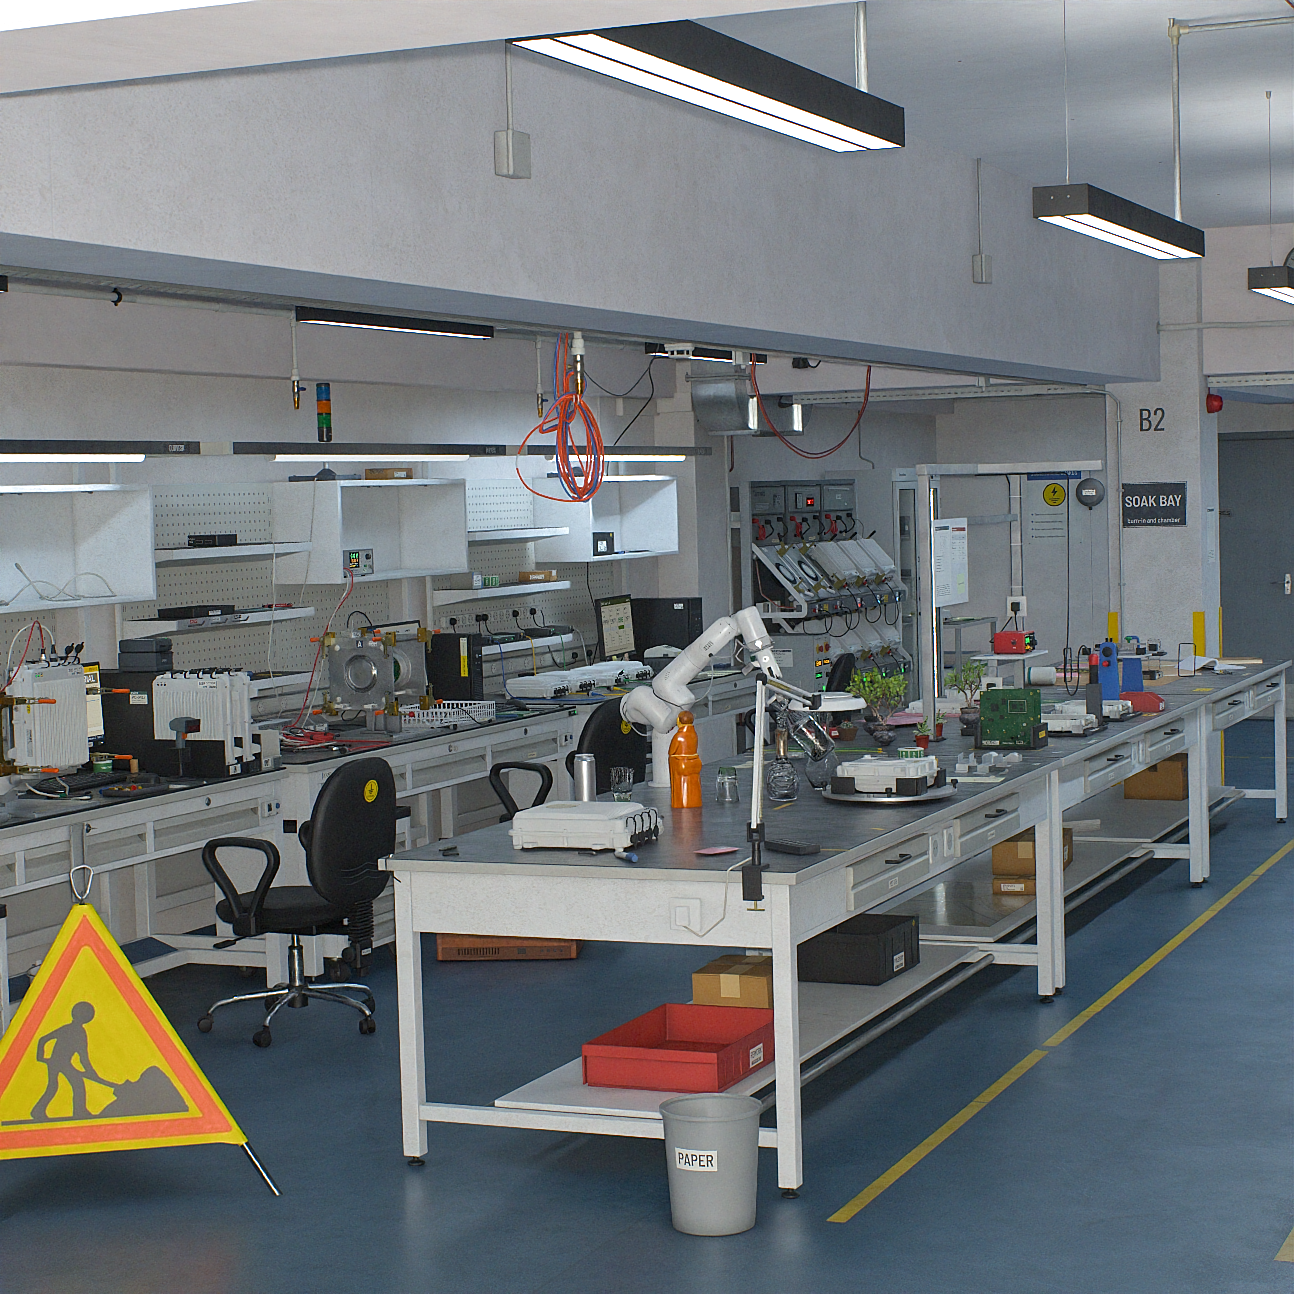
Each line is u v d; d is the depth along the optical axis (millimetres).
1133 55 7995
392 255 6008
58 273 5473
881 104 4705
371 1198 6757
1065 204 6176
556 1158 7112
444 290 6296
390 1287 5988
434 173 6199
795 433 15552
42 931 9359
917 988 8452
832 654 15756
